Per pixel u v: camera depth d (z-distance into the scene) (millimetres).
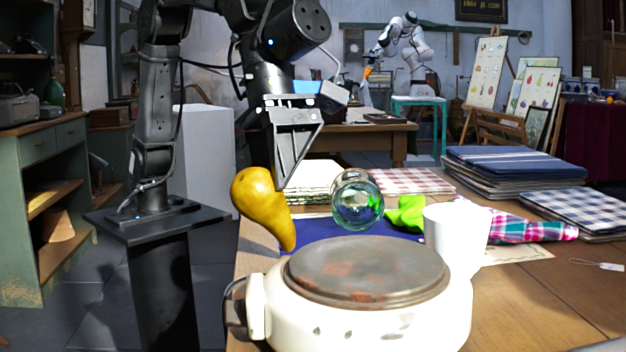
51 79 2498
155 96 838
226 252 2756
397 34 3634
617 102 3954
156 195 919
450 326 376
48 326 1836
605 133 3876
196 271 2485
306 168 1071
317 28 559
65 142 2404
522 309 490
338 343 361
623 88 4442
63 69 3062
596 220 713
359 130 2182
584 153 3878
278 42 566
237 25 611
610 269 567
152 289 919
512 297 520
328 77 6871
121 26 4568
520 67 4409
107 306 2061
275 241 728
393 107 3886
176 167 3392
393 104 3881
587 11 6446
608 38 6142
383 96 6520
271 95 564
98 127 3639
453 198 882
